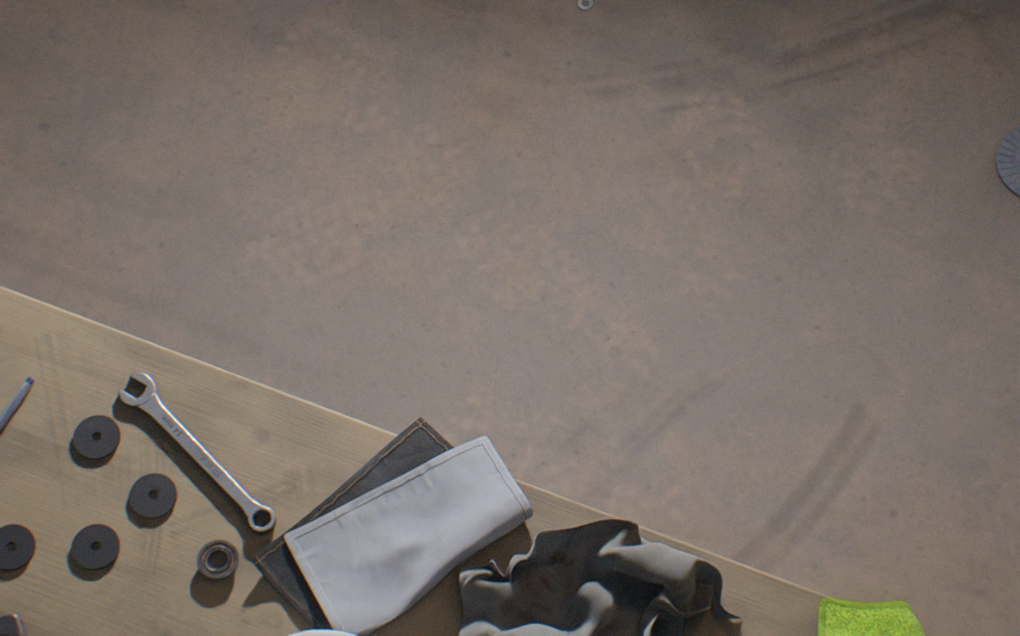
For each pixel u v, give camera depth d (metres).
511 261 3.085
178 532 2.089
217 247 3.096
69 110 3.190
